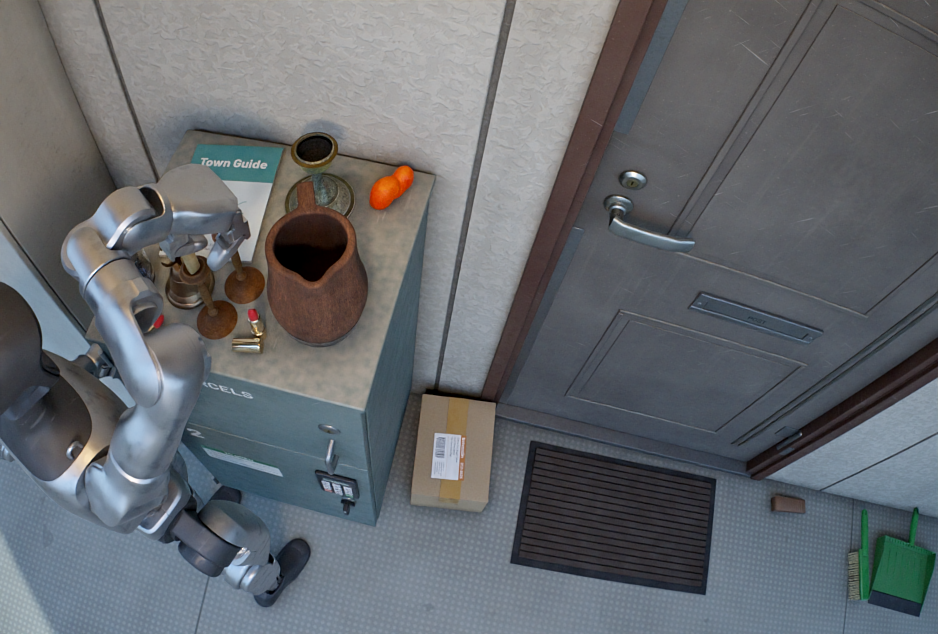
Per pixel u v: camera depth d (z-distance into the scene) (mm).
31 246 956
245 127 997
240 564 1160
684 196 1011
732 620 1834
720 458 1975
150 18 782
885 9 604
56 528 1614
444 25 765
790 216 986
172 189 609
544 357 1616
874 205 908
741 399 1603
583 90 828
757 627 1837
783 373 1447
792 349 1347
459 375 1746
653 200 1036
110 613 1569
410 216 998
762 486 1991
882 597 1920
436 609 1730
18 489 1625
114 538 1640
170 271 855
